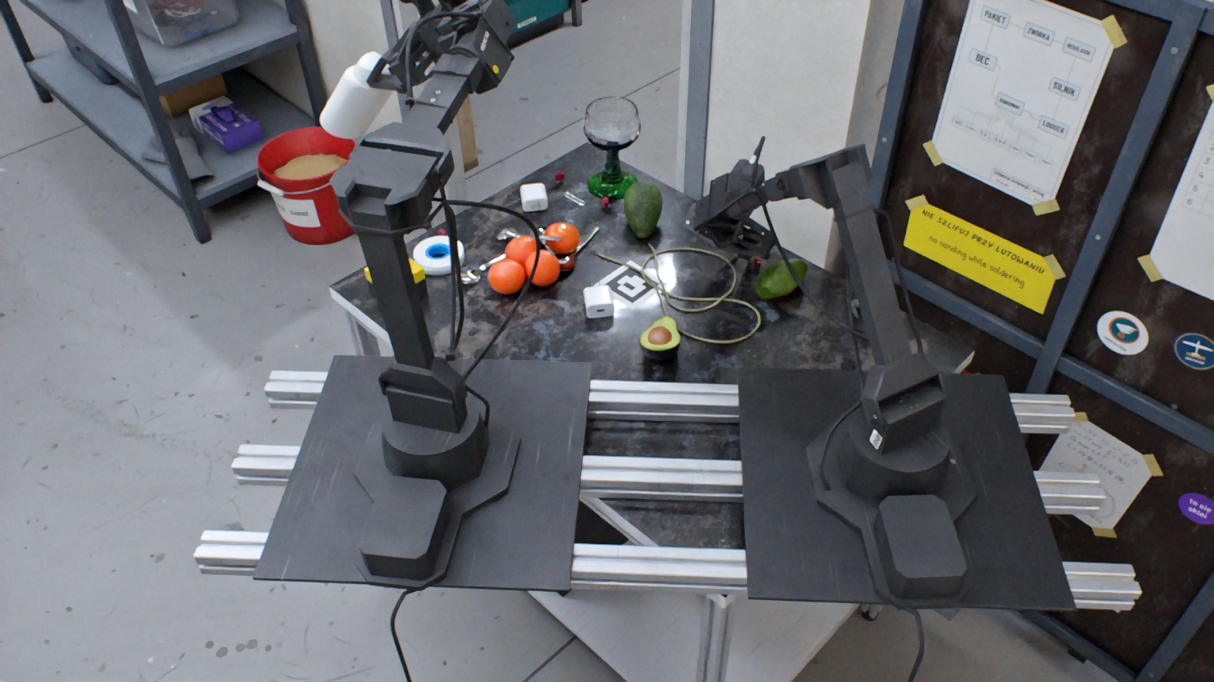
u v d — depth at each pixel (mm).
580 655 1990
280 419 2451
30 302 2771
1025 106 1428
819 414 1368
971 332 1712
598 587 1218
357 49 2749
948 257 1665
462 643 2011
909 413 1181
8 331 2686
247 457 1334
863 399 1189
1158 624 1739
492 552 1208
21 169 3246
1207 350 1414
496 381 1416
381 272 1058
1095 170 1400
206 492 2290
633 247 1710
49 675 1965
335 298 1646
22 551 2175
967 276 1657
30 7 3003
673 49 3813
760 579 1179
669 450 1383
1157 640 1759
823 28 1578
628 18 4003
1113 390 1543
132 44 2524
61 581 2120
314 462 1311
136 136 3090
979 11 1405
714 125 1871
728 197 1371
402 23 2509
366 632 2029
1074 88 1362
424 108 1092
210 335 2670
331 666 1976
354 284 1643
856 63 1566
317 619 2052
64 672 1969
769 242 1557
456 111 1115
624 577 1200
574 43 3852
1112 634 1831
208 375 2562
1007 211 1538
